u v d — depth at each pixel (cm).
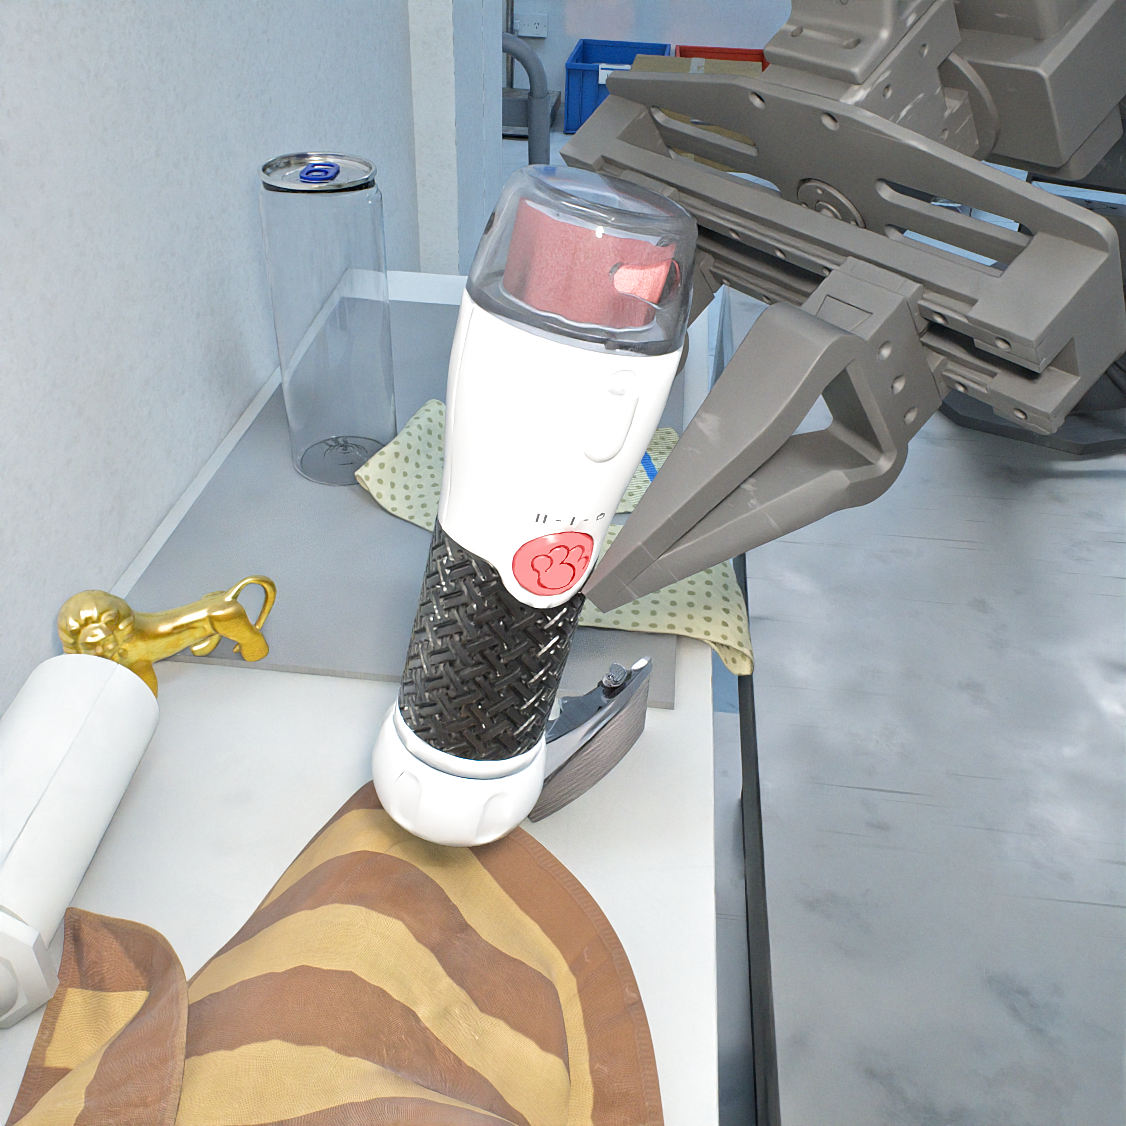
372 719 43.8
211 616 43.7
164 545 52.5
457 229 107.5
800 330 21.7
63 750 35.2
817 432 25.7
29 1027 32.8
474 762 26.4
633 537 23.7
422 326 74.8
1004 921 44.3
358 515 55.3
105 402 48.7
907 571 64.1
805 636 58.8
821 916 44.1
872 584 62.9
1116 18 23.7
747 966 109.0
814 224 24.1
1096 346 21.8
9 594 42.6
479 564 23.7
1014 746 52.5
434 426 59.8
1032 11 23.2
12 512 42.3
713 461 22.6
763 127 25.5
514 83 465.8
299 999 28.4
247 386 65.6
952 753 52.0
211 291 59.1
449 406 22.9
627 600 25.0
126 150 48.7
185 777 41.0
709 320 280.6
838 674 56.4
